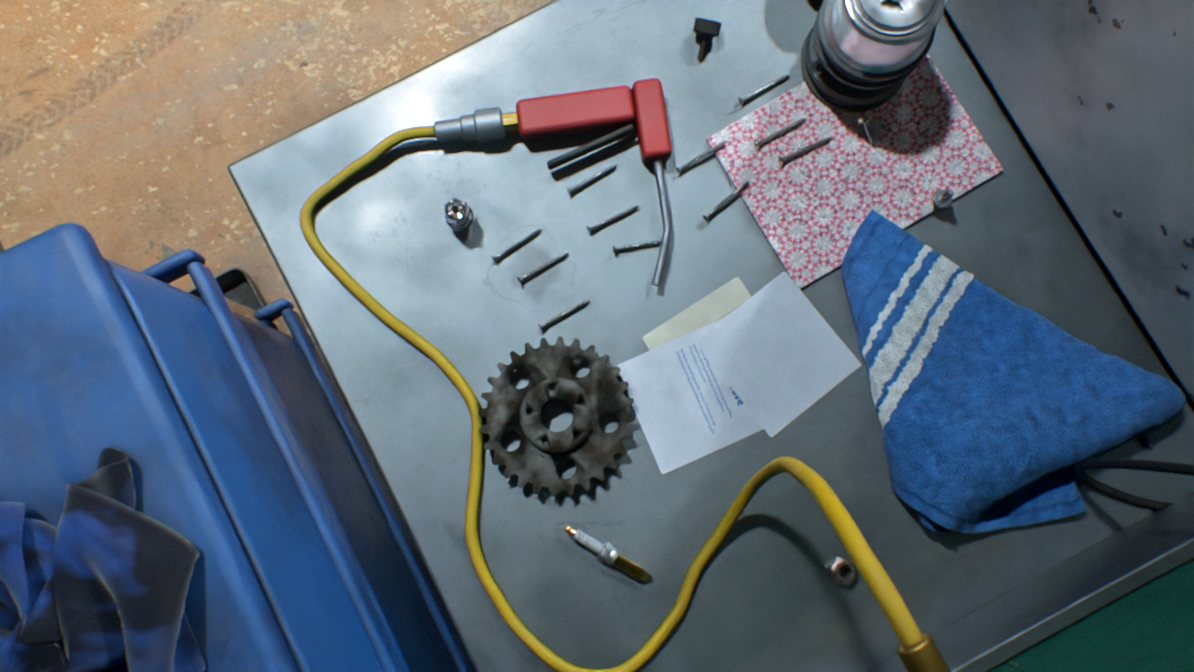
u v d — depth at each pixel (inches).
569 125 31.41
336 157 32.22
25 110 68.70
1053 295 31.45
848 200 31.76
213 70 69.09
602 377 30.51
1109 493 30.30
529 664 29.90
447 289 31.58
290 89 68.88
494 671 29.88
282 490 28.85
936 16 27.90
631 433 30.25
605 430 30.90
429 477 30.72
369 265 31.70
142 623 21.77
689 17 32.85
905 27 27.64
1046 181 31.98
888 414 29.87
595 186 32.05
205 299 31.18
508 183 32.07
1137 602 26.04
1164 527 28.72
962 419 29.37
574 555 30.35
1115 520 30.45
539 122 31.38
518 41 32.76
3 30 69.51
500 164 32.17
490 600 30.17
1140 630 24.40
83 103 68.77
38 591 22.57
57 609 22.20
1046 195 31.91
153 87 68.92
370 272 31.67
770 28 32.78
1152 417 29.53
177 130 68.48
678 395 31.00
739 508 29.21
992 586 30.18
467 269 31.67
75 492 23.25
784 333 31.28
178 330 27.39
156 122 68.56
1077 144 29.32
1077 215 31.05
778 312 31.39
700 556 29.98
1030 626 26.63
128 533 22.83
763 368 31.10
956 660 26.94
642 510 30.54
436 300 31.53
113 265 25.94
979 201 31.90
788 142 32.05
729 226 31.83
